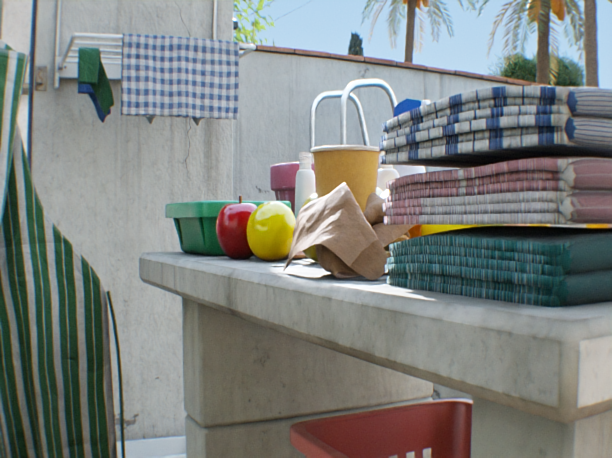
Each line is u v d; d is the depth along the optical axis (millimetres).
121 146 2565
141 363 2602
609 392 378
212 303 929
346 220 702
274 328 751
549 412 381
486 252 502
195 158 2693
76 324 1175
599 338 373
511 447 504
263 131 4972
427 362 487
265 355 1279
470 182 526
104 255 2540
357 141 5306
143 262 1311
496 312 431
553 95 445
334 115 5218
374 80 4648
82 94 2497
